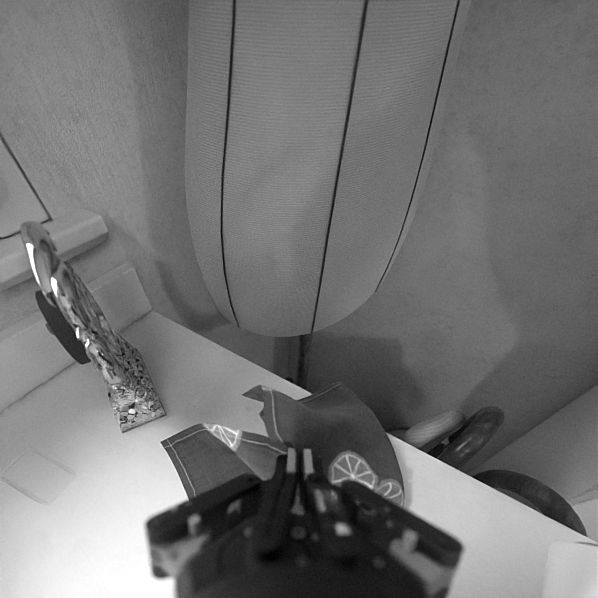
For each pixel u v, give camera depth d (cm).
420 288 55.2
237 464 26.9
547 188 37.4
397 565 9.7
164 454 28.1
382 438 26.1
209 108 21.2
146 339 36.8
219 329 57.1
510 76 33.1
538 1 29.1
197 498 12.7
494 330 53.0
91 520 24.8
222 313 35.4
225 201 23.9
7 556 23.2
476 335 55.5
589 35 28.9
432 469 27.5
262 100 19.3
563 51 30.2
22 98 22.9
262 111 19.6
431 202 45.1
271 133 20.2
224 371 34.0
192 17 19.8
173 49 29.3
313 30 17.1
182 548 10.8
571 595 17.8
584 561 18.2
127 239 34.6
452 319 55.9
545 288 44.7
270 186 22.1
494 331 53.1
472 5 31.3
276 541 9.3
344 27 17.1
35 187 25.9
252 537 9.4
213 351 35.7
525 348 52.2
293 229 24.1
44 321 29.8
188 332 37.5
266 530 9.8
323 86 18.6
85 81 25.3
